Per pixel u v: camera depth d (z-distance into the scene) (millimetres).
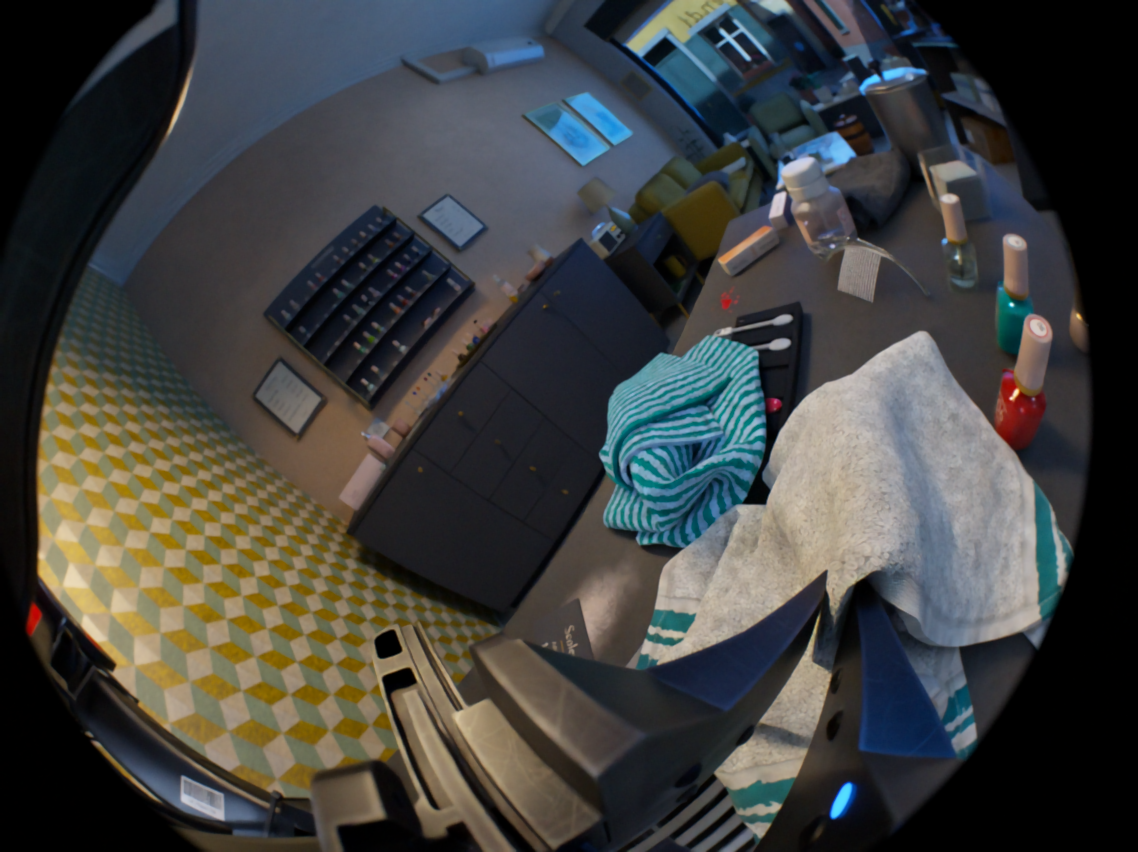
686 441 204
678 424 221
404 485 1051
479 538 1170
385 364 1319
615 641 176
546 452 1303
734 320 301
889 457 51
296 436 1126
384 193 1286
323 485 1194
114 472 243
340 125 1112
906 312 117
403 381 1371
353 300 1243
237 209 912
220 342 951
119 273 511
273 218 1026
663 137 2363
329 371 1137
